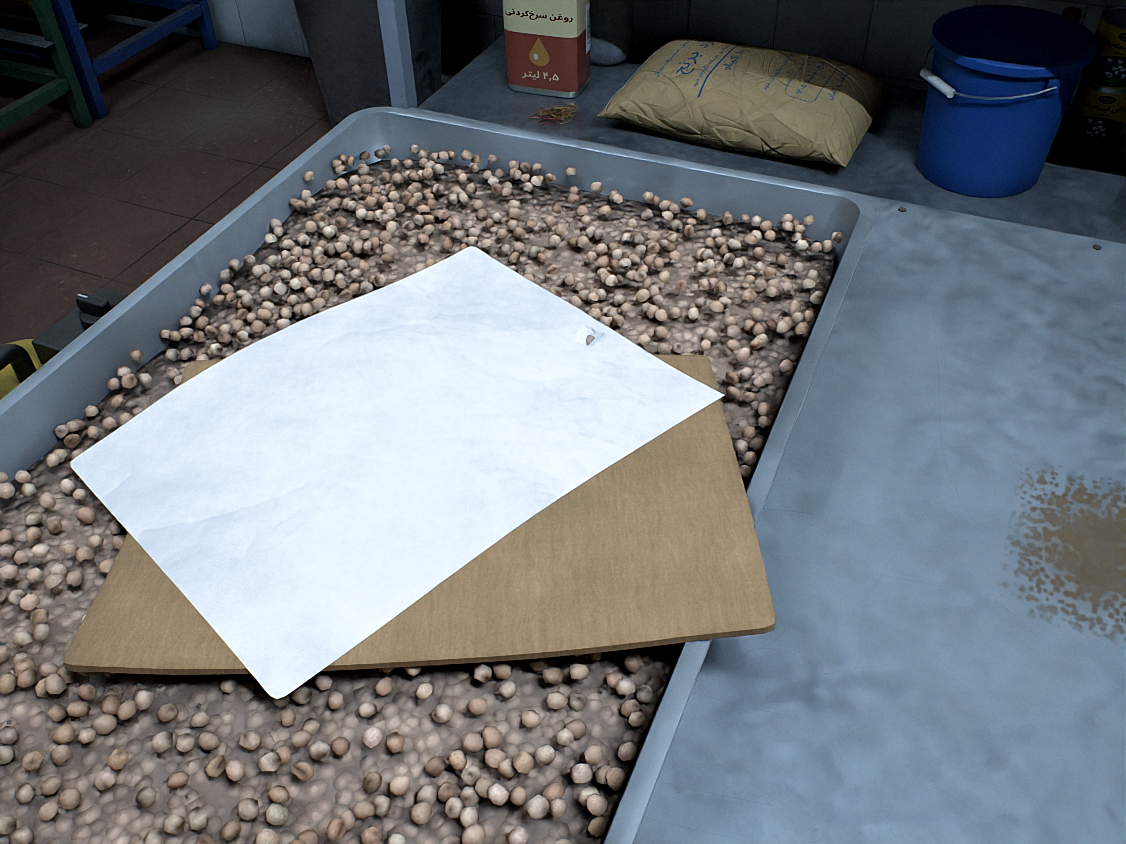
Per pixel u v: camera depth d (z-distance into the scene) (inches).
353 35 90.72
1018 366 24.52
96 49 116.56
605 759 16.74
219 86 108.97
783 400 22.12
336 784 16.82
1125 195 74.24
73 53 99.69
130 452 21.62
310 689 17.79
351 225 28.11
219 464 20.97
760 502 19.15
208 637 17.60
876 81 82.13
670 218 27.84
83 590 19.57
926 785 16.92
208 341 25.15
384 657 17.18
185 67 112.59
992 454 22.41
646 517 19.03
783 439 20.36
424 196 29.65
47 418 22.45
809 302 25.37
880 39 87.46
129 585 18.63
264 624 17.78
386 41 79.78
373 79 93.89
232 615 17.94
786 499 21.59
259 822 16.33
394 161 30.33
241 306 25.44
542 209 29.07
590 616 17.45
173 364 24.60
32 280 83.62
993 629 19.11
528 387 22.09
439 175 30.49
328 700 17.28
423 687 17.06
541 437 20.87
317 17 90.58
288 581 18.45
